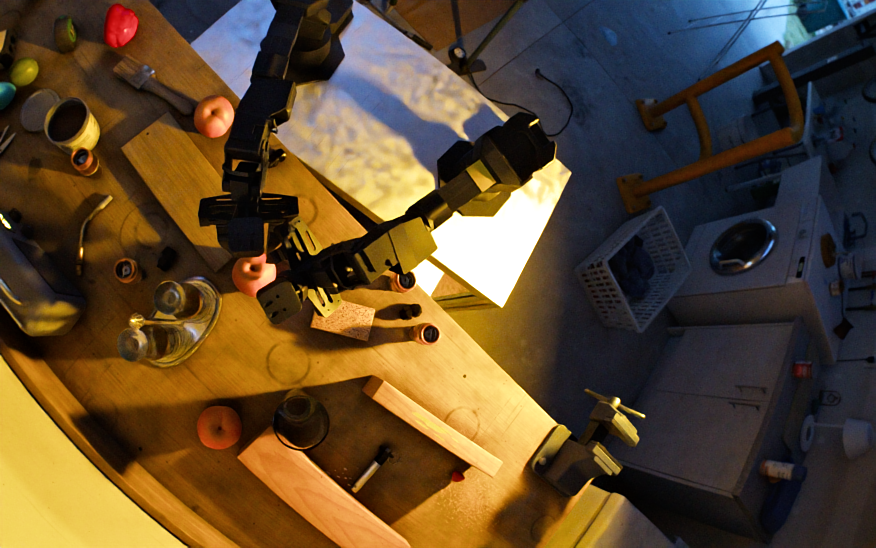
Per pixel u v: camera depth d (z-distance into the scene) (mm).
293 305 511
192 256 685
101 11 634
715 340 1954
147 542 460
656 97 2631
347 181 938
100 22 634
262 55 501
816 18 5023
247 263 660
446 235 1014
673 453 1652
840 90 3032
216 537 604
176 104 683
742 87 3321
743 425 1450
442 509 799
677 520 1824
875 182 2062
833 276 1642
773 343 1607
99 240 618
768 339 1649
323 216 785
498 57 2120
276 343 725
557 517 899
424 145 1022
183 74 704
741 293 1829
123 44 638
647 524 1062
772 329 1667
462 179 593
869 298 1672
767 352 1604
